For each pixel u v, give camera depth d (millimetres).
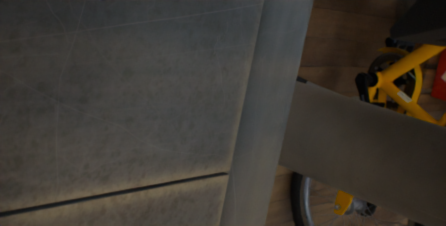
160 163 238
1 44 175
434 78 2191
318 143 507
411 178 458
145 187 239
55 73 191
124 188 228
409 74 1797
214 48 242
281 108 288
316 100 525
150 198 240
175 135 240
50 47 187
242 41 254
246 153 279
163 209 247
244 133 276
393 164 467
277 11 266
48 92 192
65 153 203
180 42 228
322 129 507
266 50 269
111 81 209
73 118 202
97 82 205
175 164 245
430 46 1671
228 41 247
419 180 454
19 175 192
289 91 289
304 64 1929
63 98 196
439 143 458
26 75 184
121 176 225
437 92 2188
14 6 175
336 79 2099
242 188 284
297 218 2041
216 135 259
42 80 189
